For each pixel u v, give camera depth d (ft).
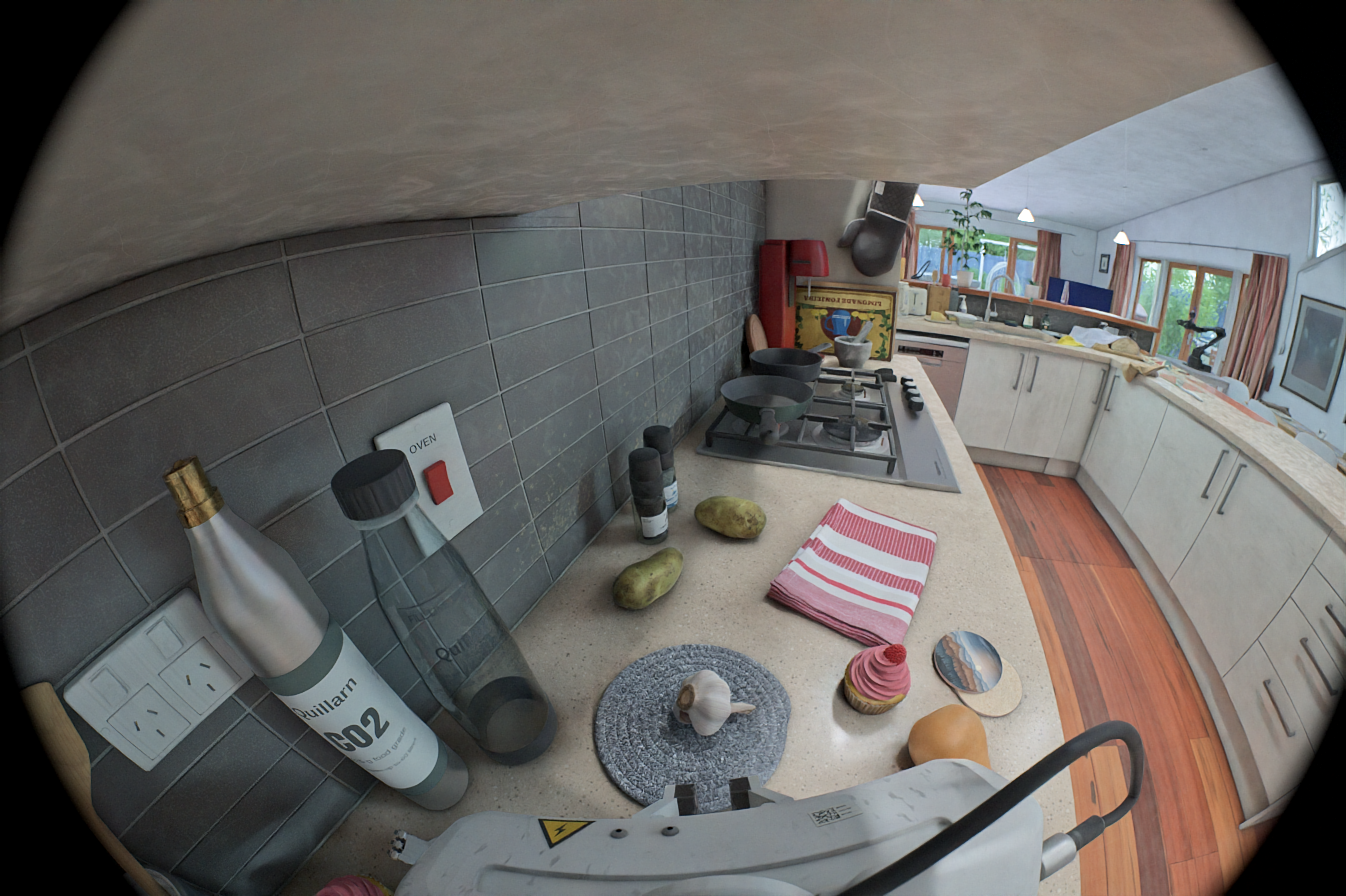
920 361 7.228
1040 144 0.301
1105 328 6.290
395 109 0.238
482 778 0.841
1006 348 6.275
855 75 0.257
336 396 0.711
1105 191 11.472
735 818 0.340
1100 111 0.171
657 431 1.862
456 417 1.058
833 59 0.234
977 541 1.614
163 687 0.290
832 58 0.232
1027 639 1.088
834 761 0.879
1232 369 6.836
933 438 2.511
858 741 0.921
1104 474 5.359
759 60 0.249
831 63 0.241
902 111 0.323
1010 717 0.853
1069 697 2.822
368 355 0.773
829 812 0.314
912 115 0.328
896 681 0.935
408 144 0.330
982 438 7.193
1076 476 6.562
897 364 4.299
